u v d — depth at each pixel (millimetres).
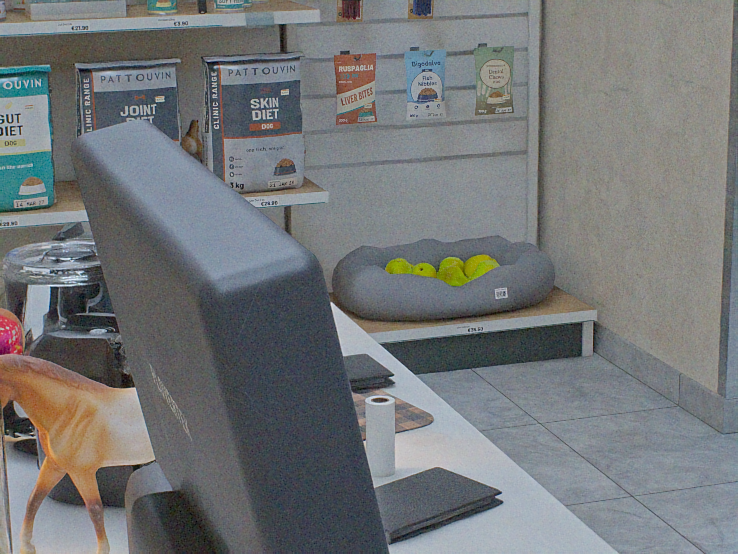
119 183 473
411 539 1130
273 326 368
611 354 4530
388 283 4406
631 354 4412
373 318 4453
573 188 4694
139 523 517
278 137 4226
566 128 4703
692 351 4107
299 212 4652
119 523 1163
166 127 4151
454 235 4834
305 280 368
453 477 1211
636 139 4294
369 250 4652
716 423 4002
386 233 4767
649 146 4228
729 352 3937
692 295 4081
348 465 382
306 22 4178
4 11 3999
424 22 4651
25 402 1044
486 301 4451
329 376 375
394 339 4371
